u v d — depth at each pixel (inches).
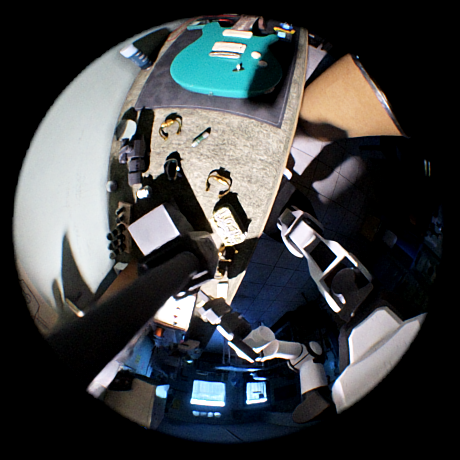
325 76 9.93
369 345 3.38
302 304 71.77
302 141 36.60
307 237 20.81
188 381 79.43
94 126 7.16
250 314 74.99
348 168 38.12
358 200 43.17
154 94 9.26
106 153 11.83
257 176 14.06
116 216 16.42
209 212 15.93
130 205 15.19
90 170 10.12
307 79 23.10
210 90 8.72
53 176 4.30
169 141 12.47
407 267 28.66
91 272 13.37
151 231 13.76
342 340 6.81
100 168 11.90
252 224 16.38
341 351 5.98
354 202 43.81
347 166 37.85
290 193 38.31
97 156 10.38
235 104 10.51
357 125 14.22
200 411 40.94
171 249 3.57
